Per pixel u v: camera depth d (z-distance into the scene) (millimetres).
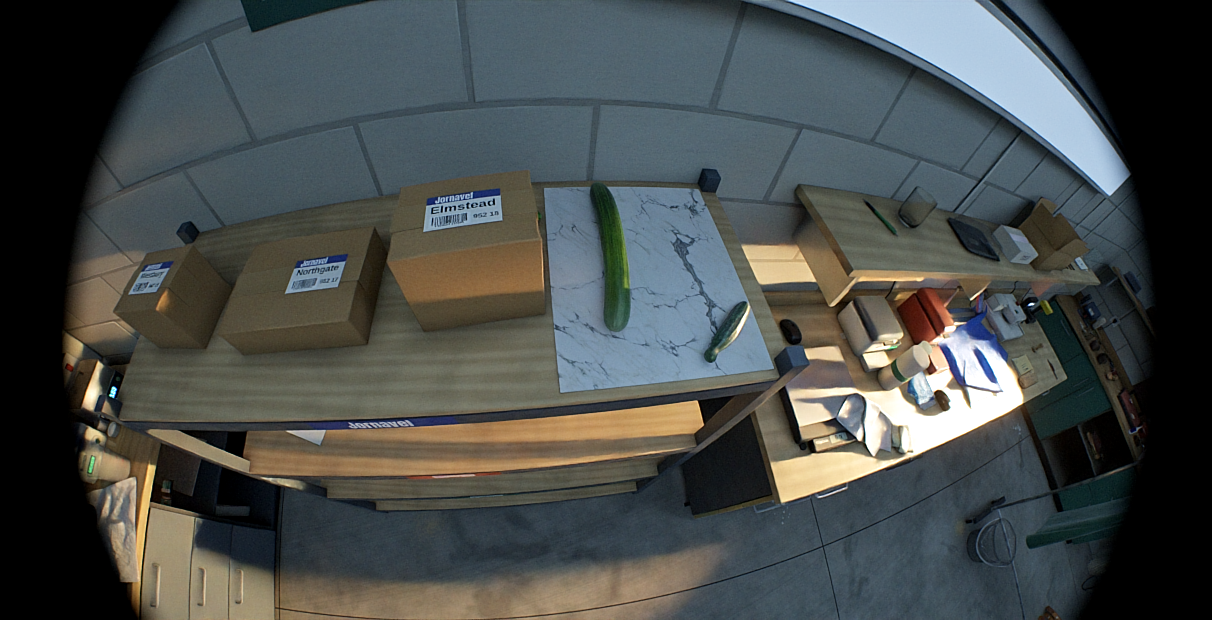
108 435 654
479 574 1466
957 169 784
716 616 1470
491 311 519
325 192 622
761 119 658
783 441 1026
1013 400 1225
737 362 557
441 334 524
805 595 1534
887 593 1532
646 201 725
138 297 335
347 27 380
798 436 1001
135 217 460
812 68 554
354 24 380
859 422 1032
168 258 380
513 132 621
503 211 443
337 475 752
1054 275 945
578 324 558
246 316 417
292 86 422
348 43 402
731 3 452
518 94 557
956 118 632
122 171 366
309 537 1387
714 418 805
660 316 583
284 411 425
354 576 1347
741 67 555
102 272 514
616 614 1447
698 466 1553
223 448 1104
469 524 1578
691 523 1702
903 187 846
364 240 512
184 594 664
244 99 401
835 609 1493
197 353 437
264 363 455
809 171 786
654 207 718
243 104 407
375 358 490
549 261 614
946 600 1489
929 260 756
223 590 853
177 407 384
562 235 649
